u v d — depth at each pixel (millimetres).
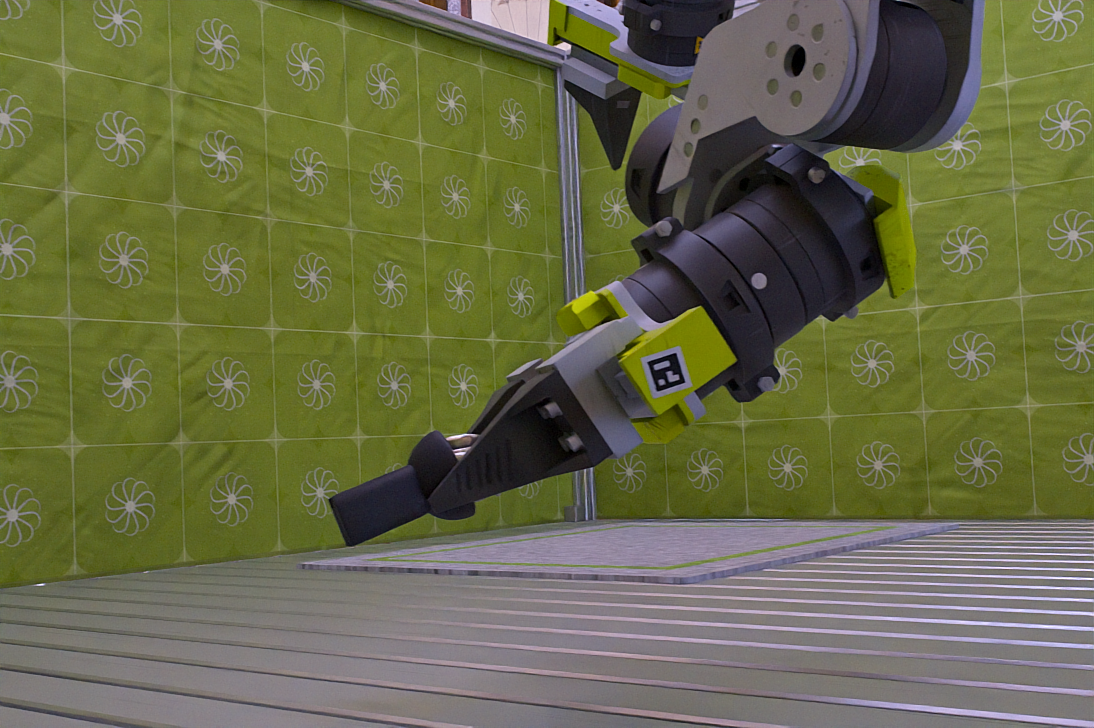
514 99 1523
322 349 1268
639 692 472
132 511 1093
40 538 1028
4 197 1026
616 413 451
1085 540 992
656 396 415
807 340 1385
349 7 1329
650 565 906
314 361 1259
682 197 541
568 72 835
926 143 504
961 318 1280
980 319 1268
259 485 1197
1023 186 1244
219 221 1184
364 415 1304
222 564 1137
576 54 837
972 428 1271
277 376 1223
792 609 676
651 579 834
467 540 1297
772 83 490
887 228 492
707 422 1461
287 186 1249
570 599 764
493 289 1470
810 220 498
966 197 1279
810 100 473
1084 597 672
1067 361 1215
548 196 1560
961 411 1278
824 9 466
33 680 560
